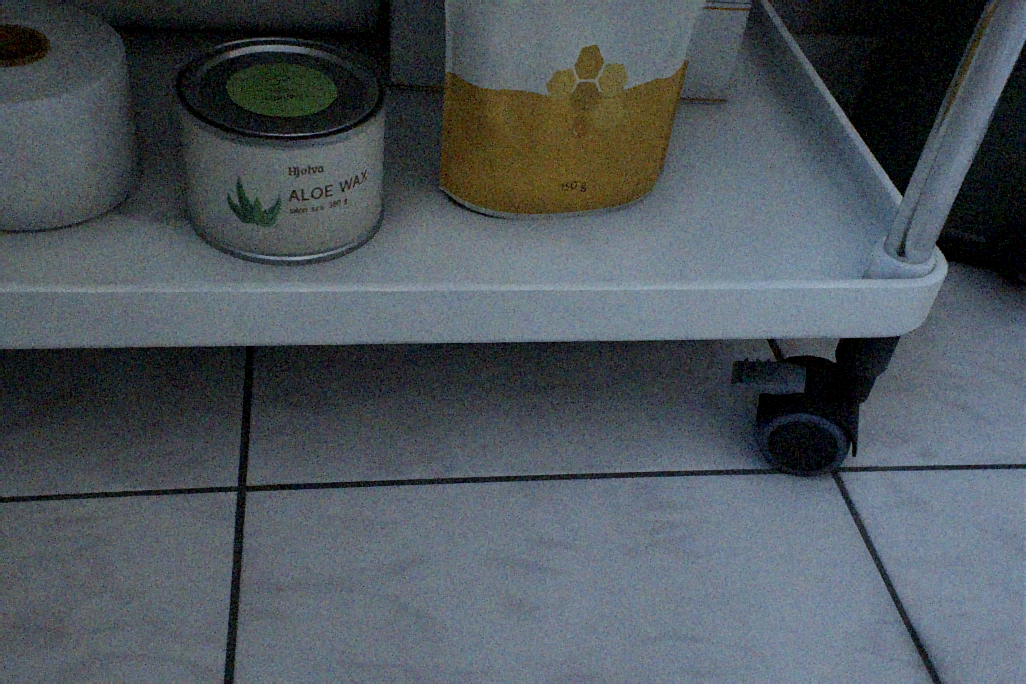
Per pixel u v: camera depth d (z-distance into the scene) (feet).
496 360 2.272
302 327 1.689
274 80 1.789
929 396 2.318
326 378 2.184
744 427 2.195
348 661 1.725
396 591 1.828
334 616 1.782
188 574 1.817
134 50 2.258
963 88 1.634
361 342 1.728
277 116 1.710
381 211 1.910
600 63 1.805
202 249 1.807
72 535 1.856
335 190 1.743
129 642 1.719
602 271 1.868
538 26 1.757
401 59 2.215
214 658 1.710
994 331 2.502
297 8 2.227
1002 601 1.943
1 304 1.594
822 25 3.139
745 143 2.228
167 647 1.718
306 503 1.947
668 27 1.830
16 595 1.765
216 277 1.757
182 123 1.726
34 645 1.704
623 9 1.792
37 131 1.690
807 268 1.929
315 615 1.781
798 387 2.033
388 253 1.848
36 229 1.789
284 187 1.705
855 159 2.121
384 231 1.893
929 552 2.006
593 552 1.926
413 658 1.739
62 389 2.098
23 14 1.850
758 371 2.075
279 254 1.785
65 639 1.715
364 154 1.751
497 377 2.234
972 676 1.824
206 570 1.826
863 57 3.176
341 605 1.798
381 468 2.023
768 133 2.265
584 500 2.012
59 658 1.692
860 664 1.816
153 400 2.097
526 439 2.112
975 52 1.603
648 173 1.994
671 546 1.954
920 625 1.886
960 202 2.599
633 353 2.330
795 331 1.829
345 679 1.703
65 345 1.657
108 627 1.735
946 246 2.662
